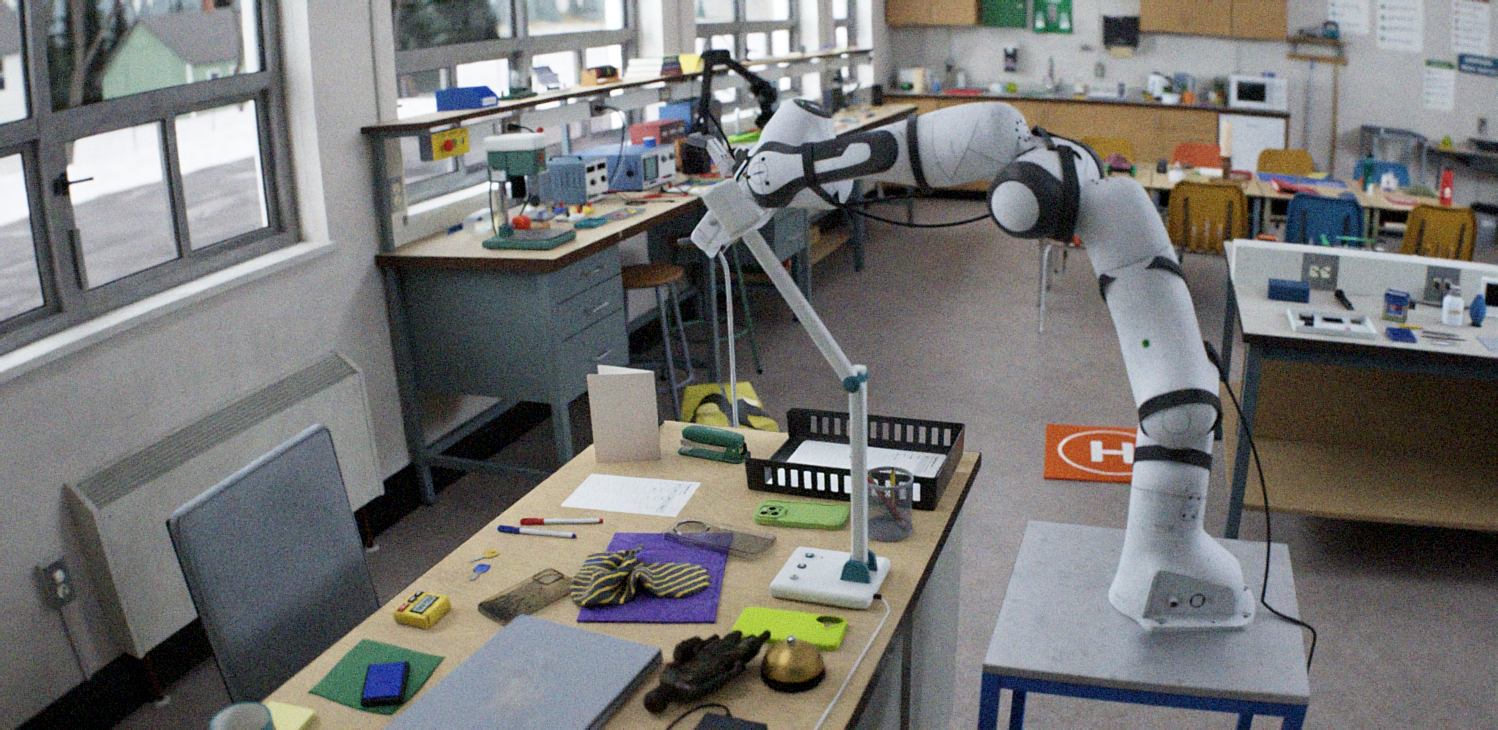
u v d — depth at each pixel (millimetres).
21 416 2046
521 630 1439
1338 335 2578
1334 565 2921
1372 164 5158
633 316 5024
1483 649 2403
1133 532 1453
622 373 2018
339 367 3062
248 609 1618
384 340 3361
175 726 2336
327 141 2992
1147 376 1320
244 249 2875
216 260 2772
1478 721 2129
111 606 2272
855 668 1368
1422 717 2187
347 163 3092
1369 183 5100
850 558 1572
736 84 5283
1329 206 4481
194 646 2602
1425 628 2542
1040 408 4259
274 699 1297
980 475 3682
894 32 9020
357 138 3119
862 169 1466
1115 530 1720
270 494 1691
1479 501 2716
